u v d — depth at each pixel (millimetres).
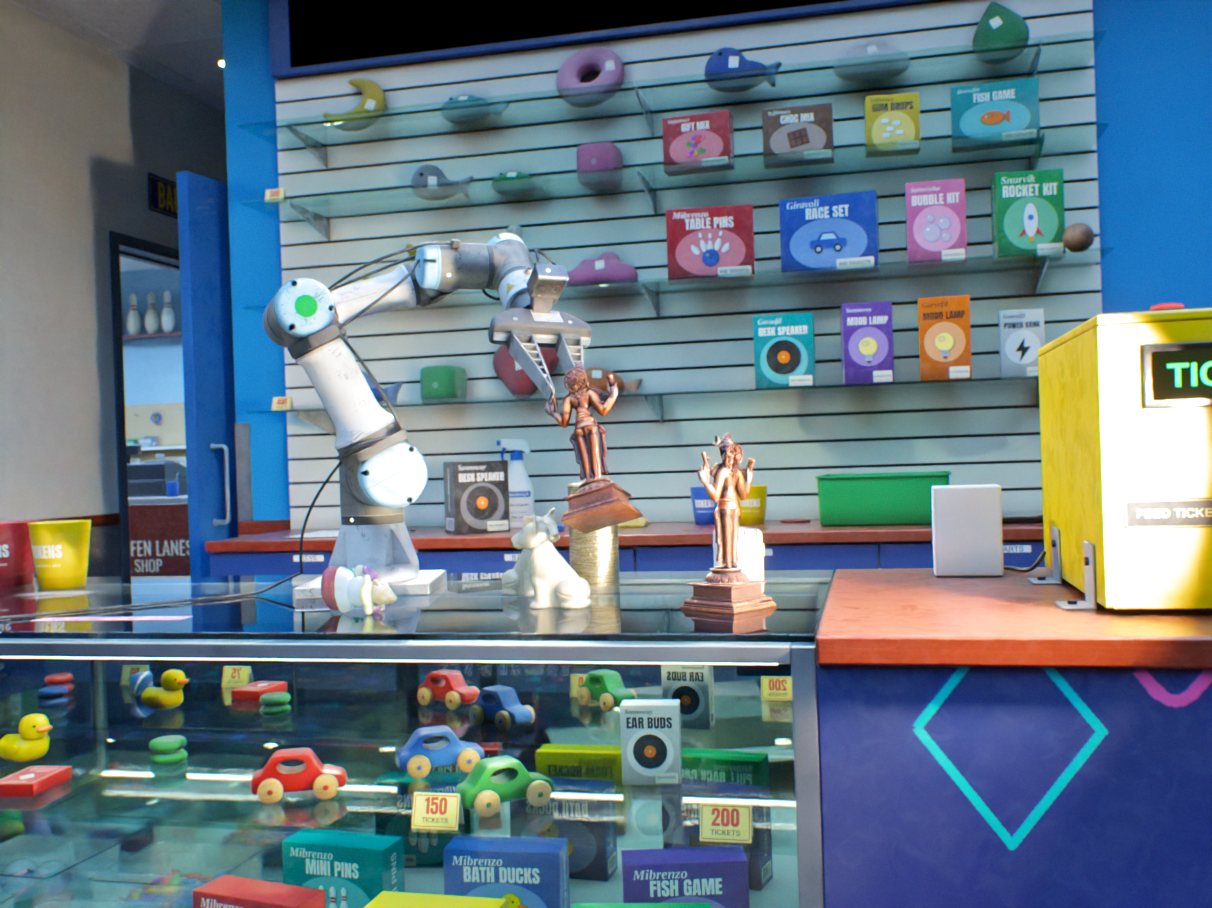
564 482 3399
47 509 4379
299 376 3591
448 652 1198
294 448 3598
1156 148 3063
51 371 4425
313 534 3250
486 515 3112
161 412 10005
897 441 3180
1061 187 2928
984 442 3127
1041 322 2951
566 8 3351
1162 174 3061
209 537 3709
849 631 1120
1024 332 2960
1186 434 1144
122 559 4790
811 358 3040
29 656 1315
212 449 3731
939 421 3153
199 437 3679
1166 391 1142
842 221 3044
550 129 3396
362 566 1366
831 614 1239
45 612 1451
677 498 3339
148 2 4324
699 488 3144
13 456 4215
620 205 3351
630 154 3342
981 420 3128
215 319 3769
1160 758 1042
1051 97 3078
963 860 1083
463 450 3470
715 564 1464
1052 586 1415
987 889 1078
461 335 3467
